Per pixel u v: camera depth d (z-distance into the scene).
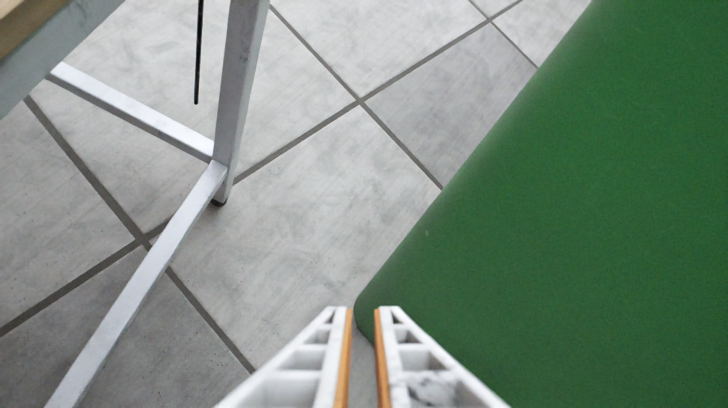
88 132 0.714
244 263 0.710
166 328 0.639
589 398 0.404
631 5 0.210
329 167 0.826
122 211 0.685
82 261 0.640
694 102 0.212
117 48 0.789
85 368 0.473
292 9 0.949
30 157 0.673
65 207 0.661
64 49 0.179
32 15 0.153
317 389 0.060
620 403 0.379
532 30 1.176
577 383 0.403
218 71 0.833
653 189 0.251
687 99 0.213
